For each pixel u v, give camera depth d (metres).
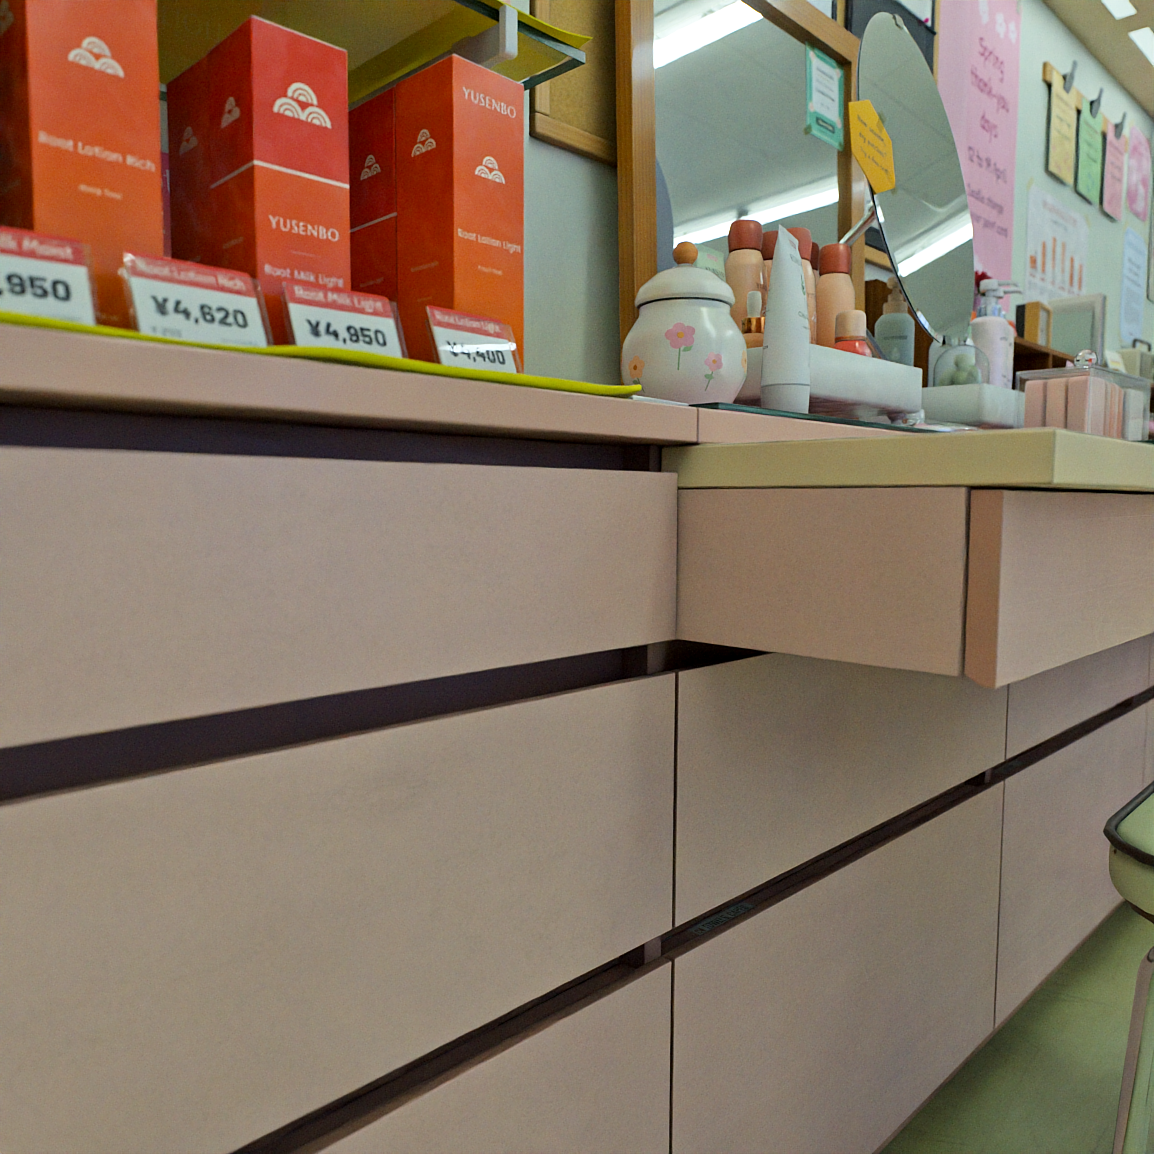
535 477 0.555
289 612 0.447
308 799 0.461
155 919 0.411
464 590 0.522
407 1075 0.561
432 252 0.567
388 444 0.533
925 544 0.531
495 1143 0.564
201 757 0.466
